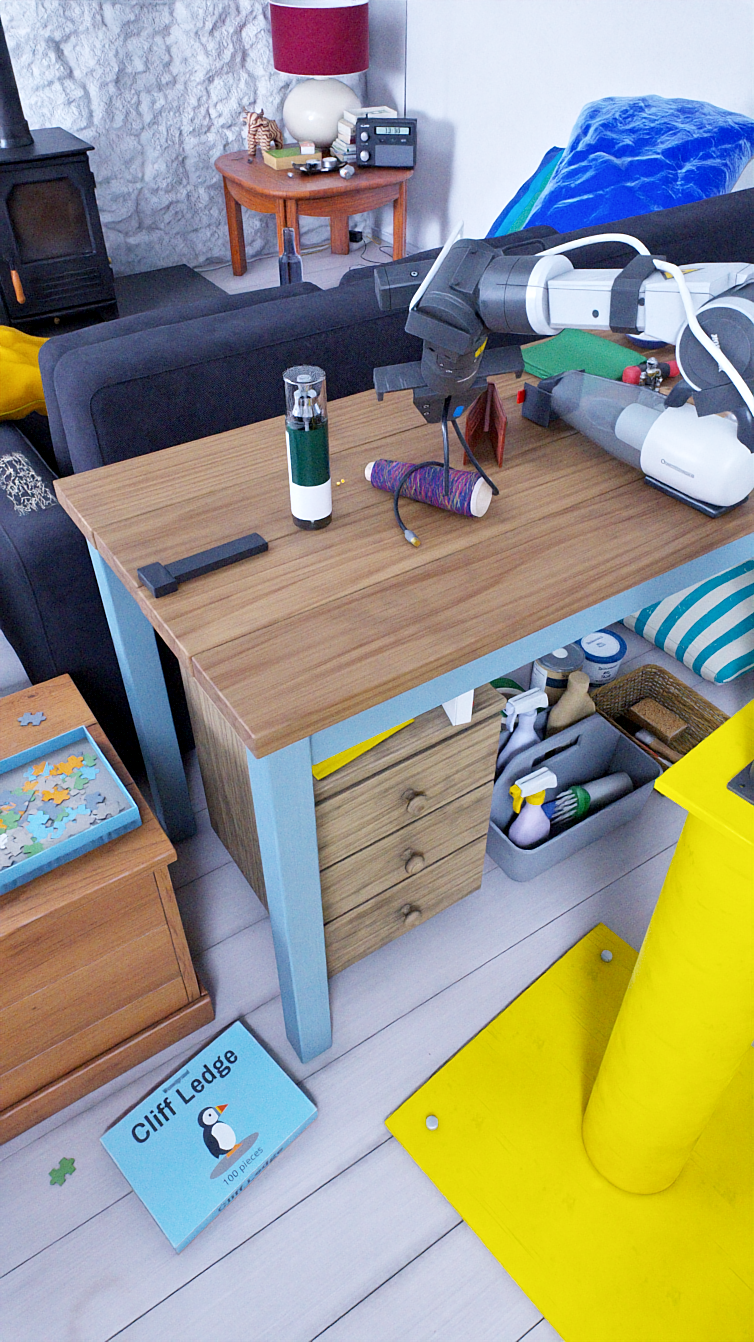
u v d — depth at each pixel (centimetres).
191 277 396.1
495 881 167.4
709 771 82.6
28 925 110.2
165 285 388.8
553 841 159.7
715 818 78.5
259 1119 133.5
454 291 75.3
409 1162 131.8
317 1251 123.7
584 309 69.1
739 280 62.7
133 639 140.8
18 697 139.2
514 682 203.7
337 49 358.5
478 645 101.8
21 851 115.4
